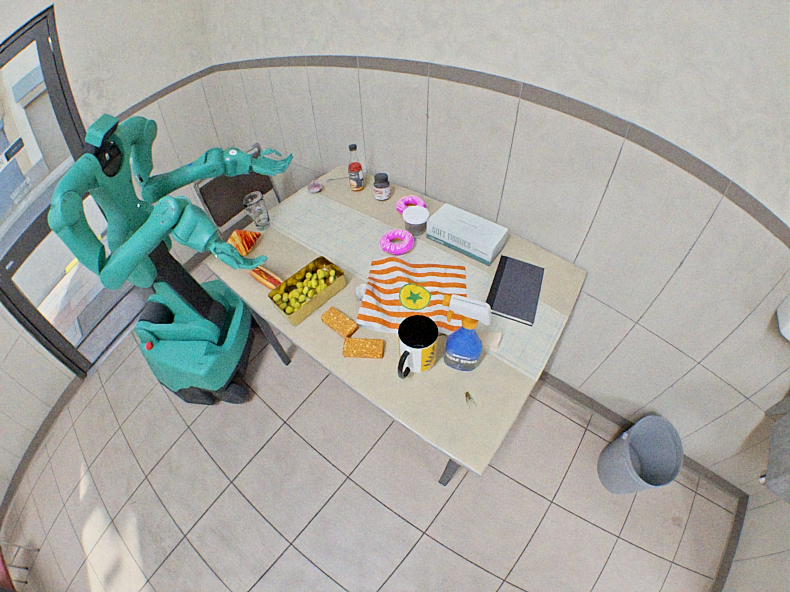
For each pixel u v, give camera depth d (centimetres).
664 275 81.2
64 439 117.5
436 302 87.7
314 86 110.1
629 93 55.3
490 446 67.2
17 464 84.9
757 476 90.2
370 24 77.8
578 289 93.7
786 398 63.9
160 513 108.5
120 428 130.5
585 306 110.0
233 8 92.3
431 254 100.4
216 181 118.5
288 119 133.5
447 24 67.4
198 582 92.5
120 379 148.3
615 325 106.1
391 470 132.5
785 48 17.2
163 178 93.8
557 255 103.7
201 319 119.3
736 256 60.4
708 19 28.2
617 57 50.6
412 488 128.0
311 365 161.1
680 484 120.0
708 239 64.5
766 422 76.0
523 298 88.7
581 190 82.7
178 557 97.5
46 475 98.6
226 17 98.4
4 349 76.9
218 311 127.7
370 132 113.7
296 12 84.2
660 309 89.1
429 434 68.9
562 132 74.2
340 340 82.3
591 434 140.3
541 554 109.3
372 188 122.3
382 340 80.0
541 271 94.9
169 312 132.6
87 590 66.0
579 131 71.0
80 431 123.6
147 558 92.6
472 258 99.7
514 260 97.3
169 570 92.3
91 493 103.7
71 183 47.7
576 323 118.1
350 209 113.9
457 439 68.2
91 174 54.4
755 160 42.3
